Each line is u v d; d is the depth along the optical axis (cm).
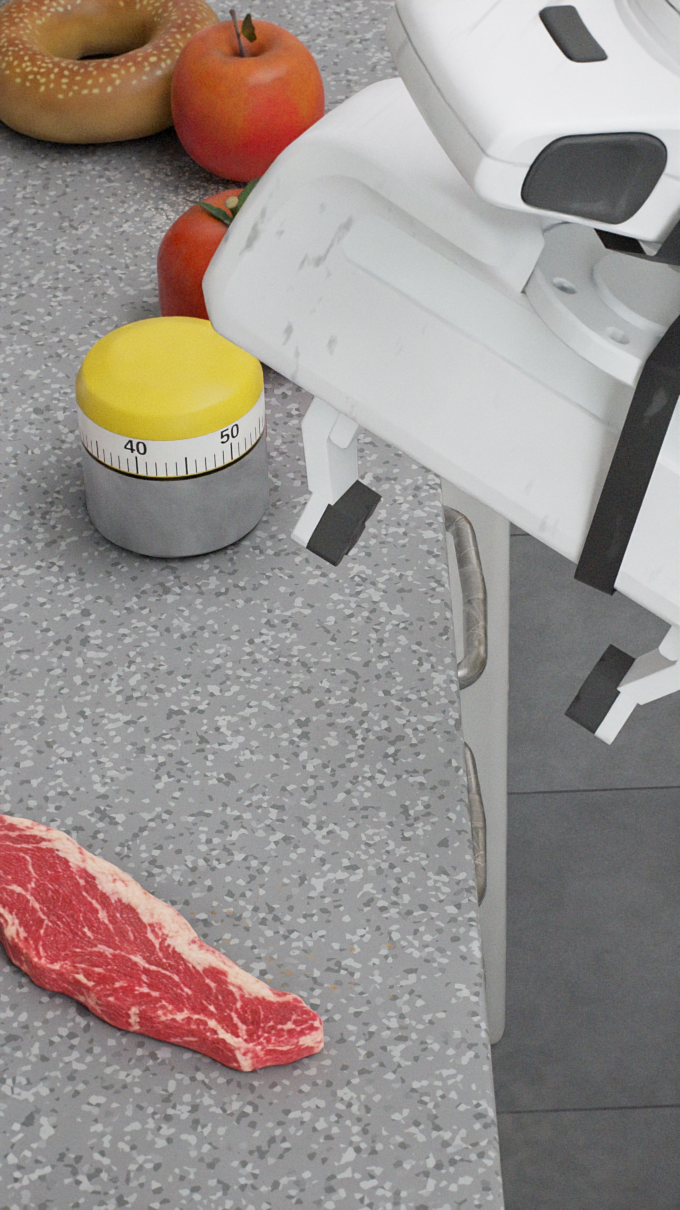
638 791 223.8
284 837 90.2
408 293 75.2
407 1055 83.4
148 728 94.0
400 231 74.6
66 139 119.7
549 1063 203.6
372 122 73.8
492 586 174.3
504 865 189.2
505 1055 204.2
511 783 224.8
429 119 67.3
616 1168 196.5
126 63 119.0
